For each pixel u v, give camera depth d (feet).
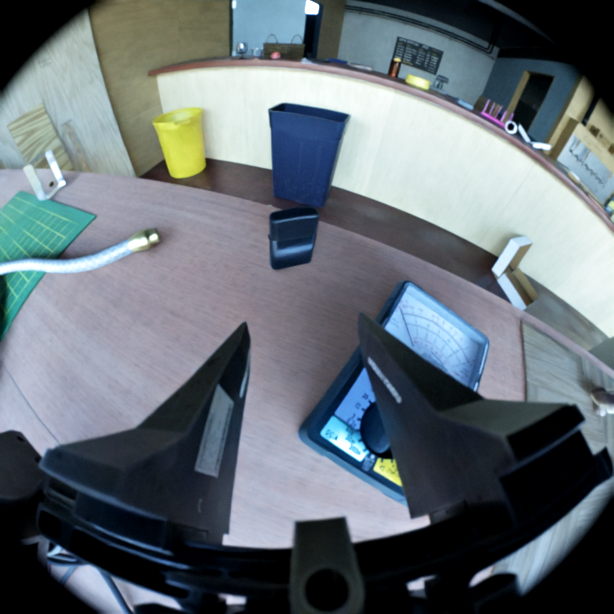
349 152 5.901
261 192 6.531
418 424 0.188
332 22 12.311
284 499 0.415
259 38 6.497
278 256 0.658
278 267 0.699
